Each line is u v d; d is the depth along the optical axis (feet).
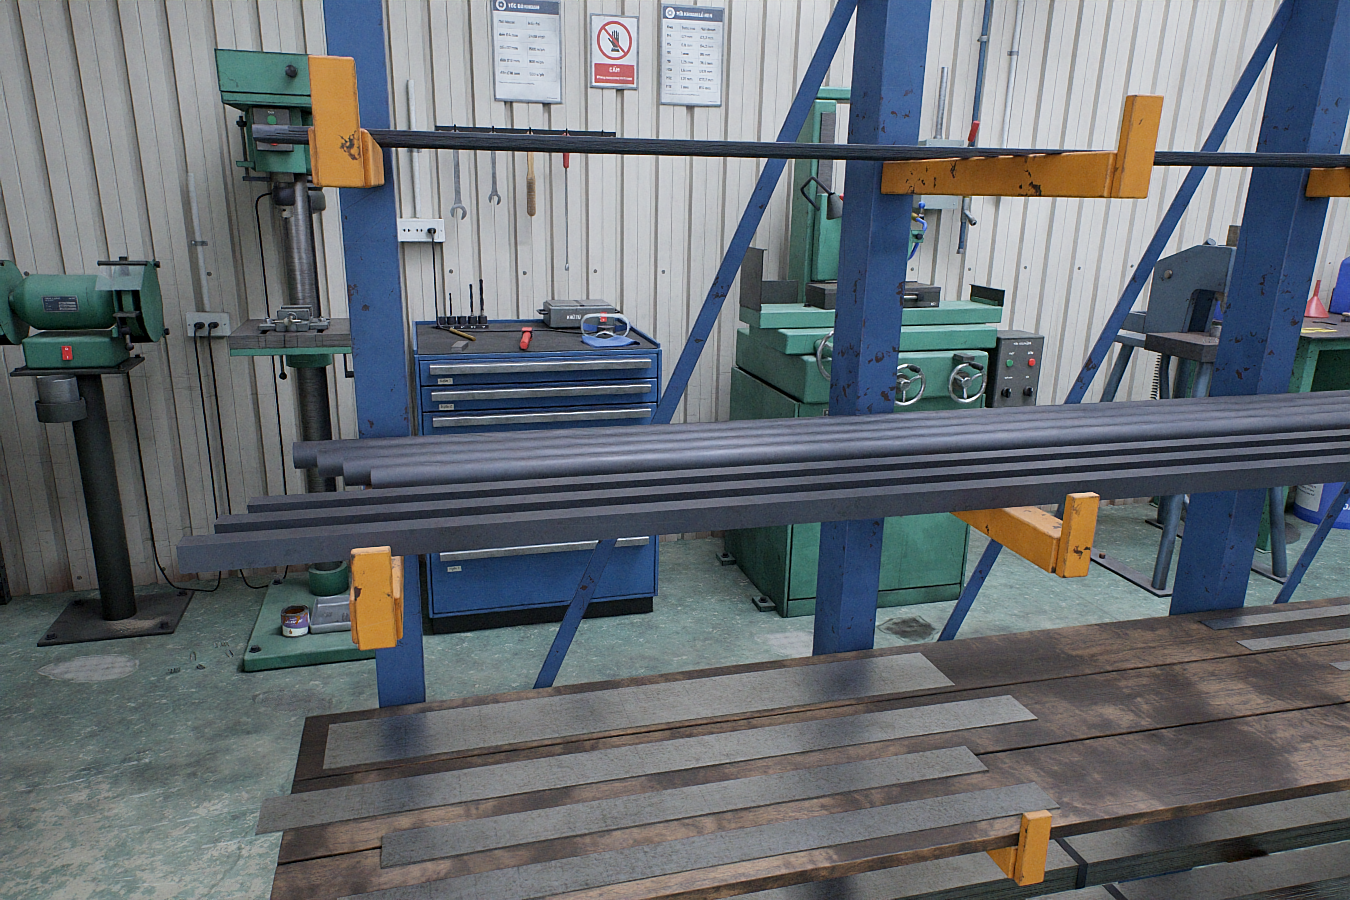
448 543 2.793
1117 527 12.850
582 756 3.702
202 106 9.402
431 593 9.230
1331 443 3.887
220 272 9.850
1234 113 4.610
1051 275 12.426
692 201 10.921
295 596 9.899
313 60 2.073
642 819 3.340
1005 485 3.259
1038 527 3.098
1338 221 13.362
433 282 10.421
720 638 9.477
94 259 9.528
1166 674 4.445
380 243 3.538
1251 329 4.828
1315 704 4.221
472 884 3.028
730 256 4.151
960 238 11.785
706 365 11.519
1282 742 3.922
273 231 9.894
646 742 3.815
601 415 9.062
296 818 3.326
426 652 9.100
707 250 11.128
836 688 4.244
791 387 9.509
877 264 4.084
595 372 9.044
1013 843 3.340
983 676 4.386
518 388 8.834
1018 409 4.331
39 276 8.636
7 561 10.096
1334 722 4.082
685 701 4.113
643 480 3.254
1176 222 4.696
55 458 9.938
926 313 9.736
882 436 3.867
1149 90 12.119
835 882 4.606
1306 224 4.607
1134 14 11.778
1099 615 10.169
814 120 9.900
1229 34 12.135
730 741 3.818
